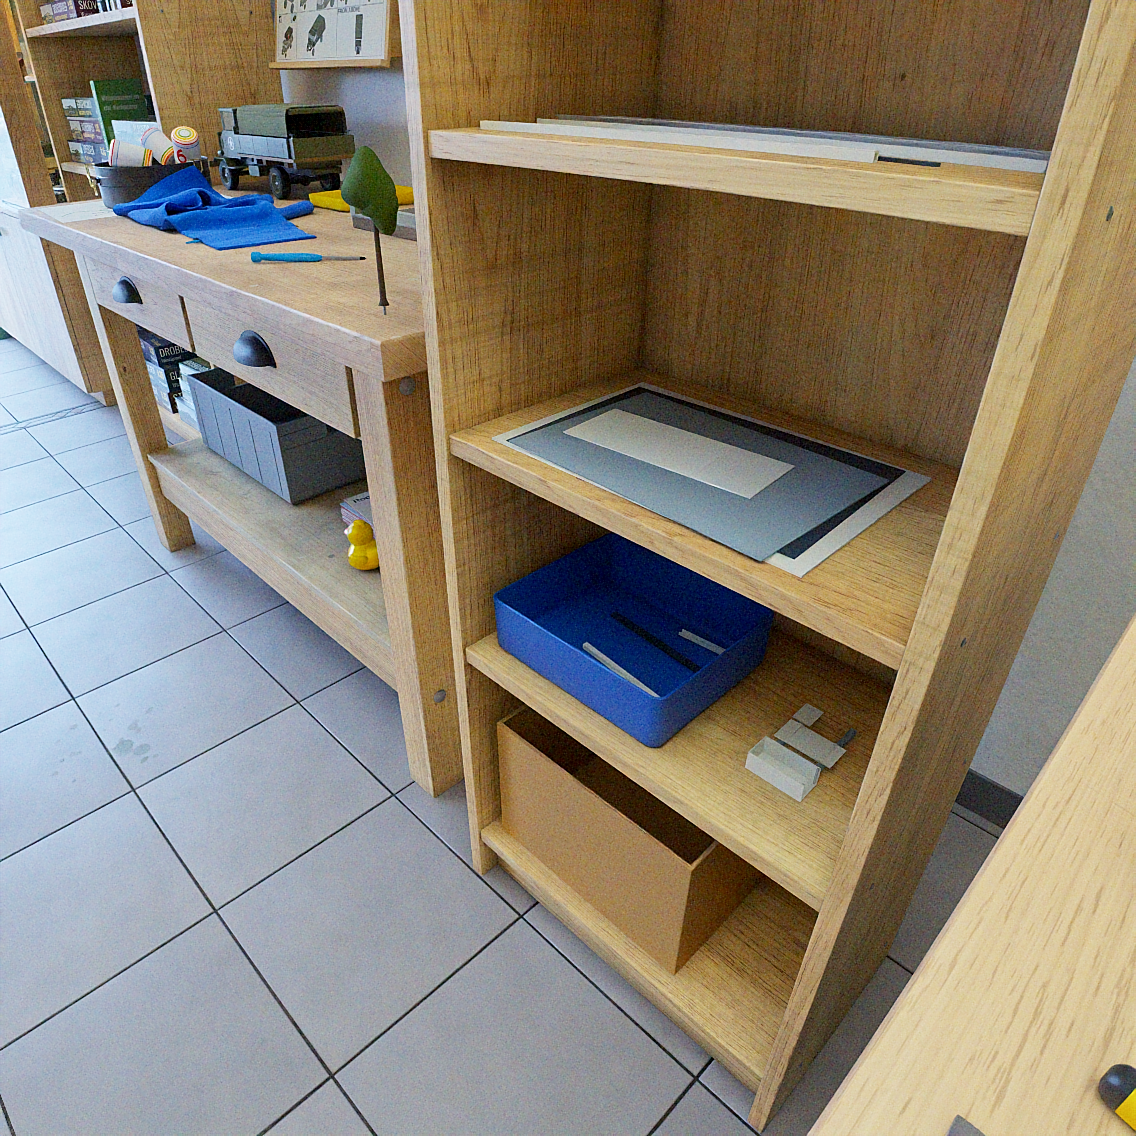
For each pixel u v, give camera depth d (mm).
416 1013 951
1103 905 253
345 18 1473
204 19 1604
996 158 425
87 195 2298
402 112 1540
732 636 890
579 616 937
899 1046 216
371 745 1332
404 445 919
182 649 1545
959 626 472
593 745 778
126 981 974
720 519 604
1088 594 974
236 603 1676
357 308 830
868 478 667
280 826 1187
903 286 670
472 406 755
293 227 1220
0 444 2376
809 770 723
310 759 1304
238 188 1680
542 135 554
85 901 1069
